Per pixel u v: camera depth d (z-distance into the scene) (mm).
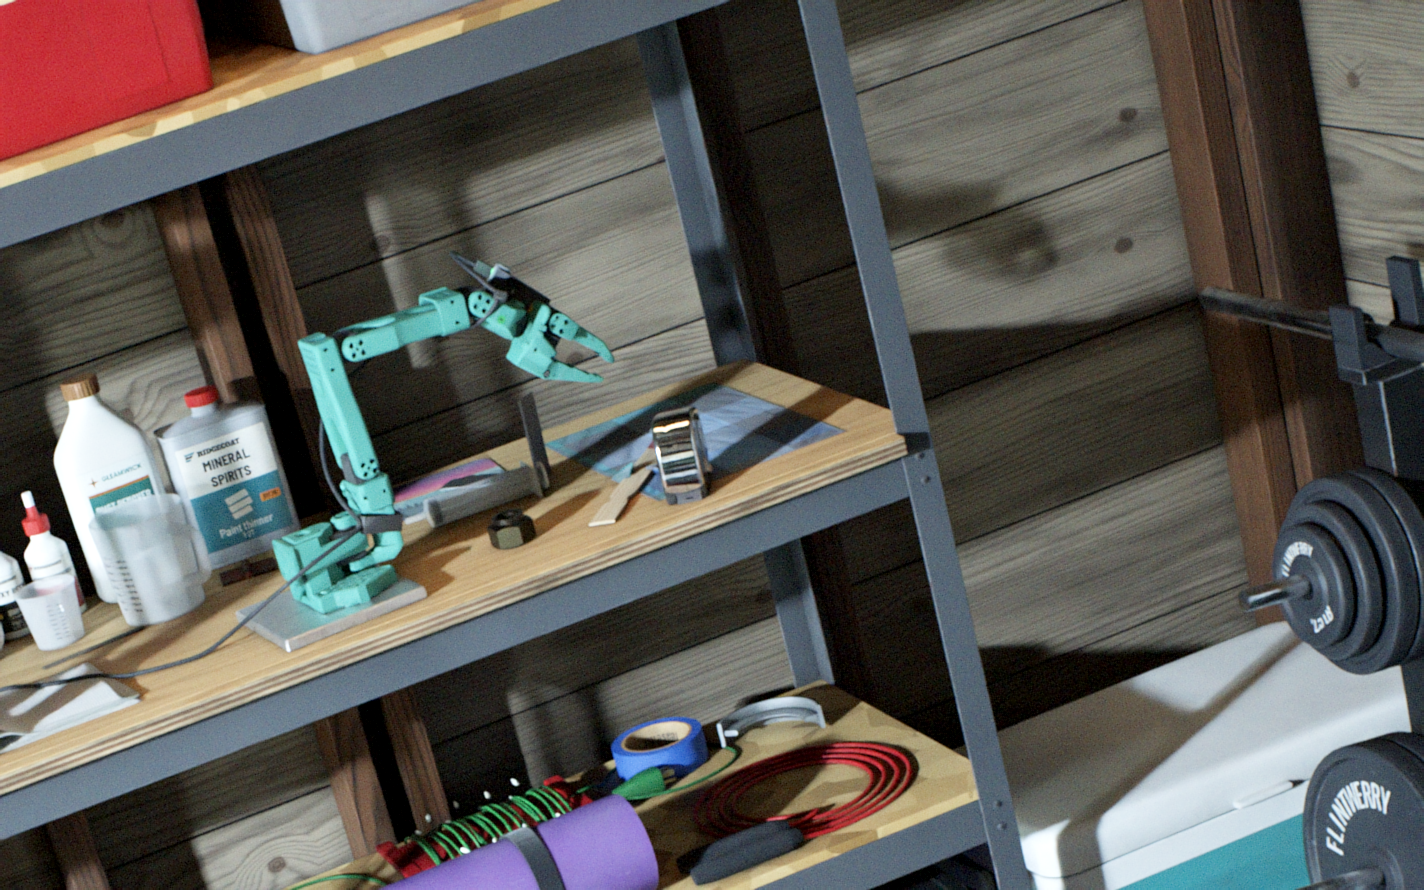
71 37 2903
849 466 3181
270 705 3087
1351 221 3748
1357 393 3118
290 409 3508
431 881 3252
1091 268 3837
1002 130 3747
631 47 3575
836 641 3777
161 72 2943
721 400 3485
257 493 3412
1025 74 3736
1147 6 3746
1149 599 3999
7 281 3433
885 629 3894
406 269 3569
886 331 3173
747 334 3586
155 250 3474
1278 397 3868
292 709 3096
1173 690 3771
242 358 3448
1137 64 3777
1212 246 3811
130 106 2946
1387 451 3106
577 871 3266
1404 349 3035
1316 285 3796
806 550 3749
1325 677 3686
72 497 3364
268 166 3486
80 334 3475
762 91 3640
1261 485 3914
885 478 3224
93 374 3346
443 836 3549
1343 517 3094
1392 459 3104
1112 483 3933
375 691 3117
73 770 3044
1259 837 3574
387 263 3560
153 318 3495
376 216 3540
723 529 3184
